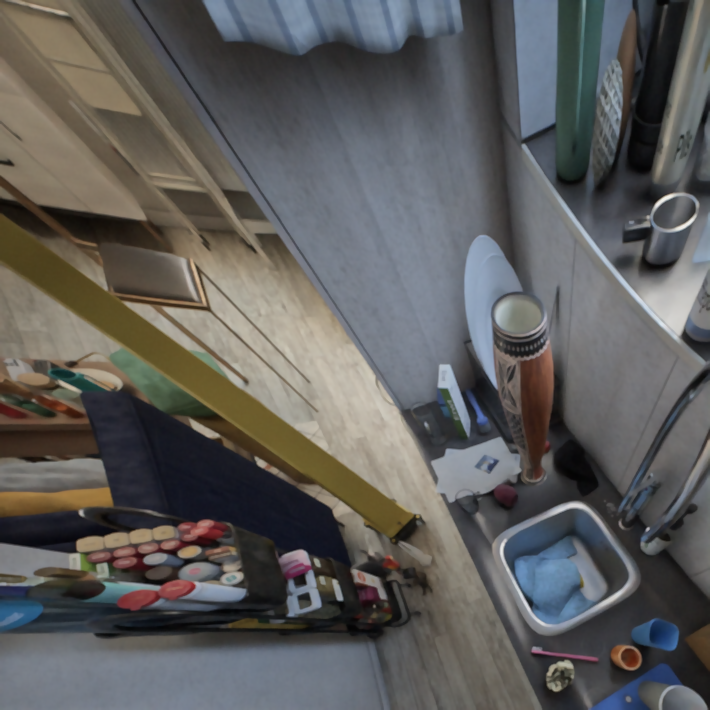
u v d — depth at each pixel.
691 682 0.430
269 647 0.926
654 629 0.428
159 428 1.009
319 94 0.439
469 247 0.557
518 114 0.465
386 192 0.489
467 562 1.544
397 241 0.518
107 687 0.675
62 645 0.672
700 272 0.371
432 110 0.473
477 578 1.502
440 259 0.550
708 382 0.238
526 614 0.479
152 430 0.988
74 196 2.297
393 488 1.769
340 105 0.446
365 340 0.579
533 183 0.475
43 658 0.652
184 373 0.816
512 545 0.588
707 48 0.364
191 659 0.776
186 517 0.879
